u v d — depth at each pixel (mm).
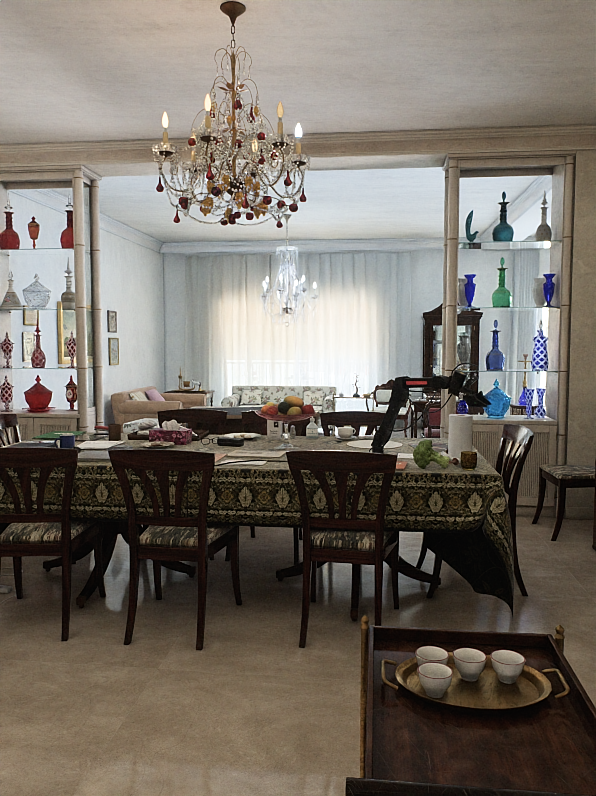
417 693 1266
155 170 5694
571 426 5224
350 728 2400
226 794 2049
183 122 4937
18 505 3118
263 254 10965
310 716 2477
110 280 8956
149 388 9603
